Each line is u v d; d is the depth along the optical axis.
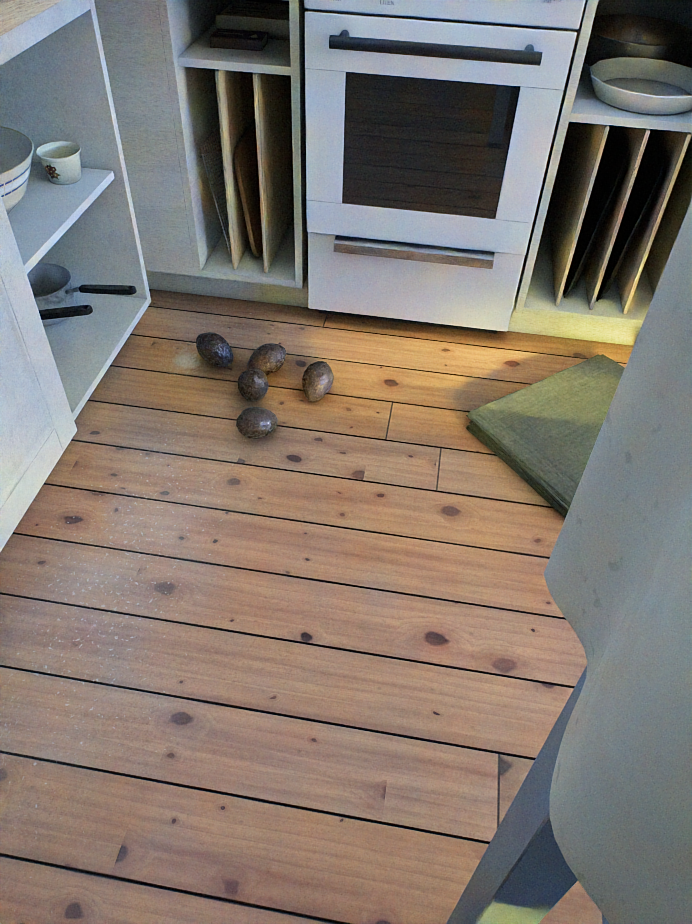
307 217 1.601
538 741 1.077
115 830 0.975
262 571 1.284
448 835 0.984
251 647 1.175
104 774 1.026
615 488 0.291
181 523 1.355
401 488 1.433
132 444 1.500
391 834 0.981
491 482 1.452
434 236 1.583
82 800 1.001
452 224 1.556
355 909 0.917
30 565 1.278
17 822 0.978
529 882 0.545
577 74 1.331
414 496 1.419
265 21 1.525
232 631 1.197
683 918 0.217
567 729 0.307
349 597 1.249
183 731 1.074
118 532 1.335
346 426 1.558
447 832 0.984
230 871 0.943
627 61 1.524
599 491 0.303
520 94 1.353
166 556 1.301
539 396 1.599
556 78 1.324
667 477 0.259
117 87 1.488
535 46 1.293
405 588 1.265
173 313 1.841
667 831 0.210
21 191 1.252
